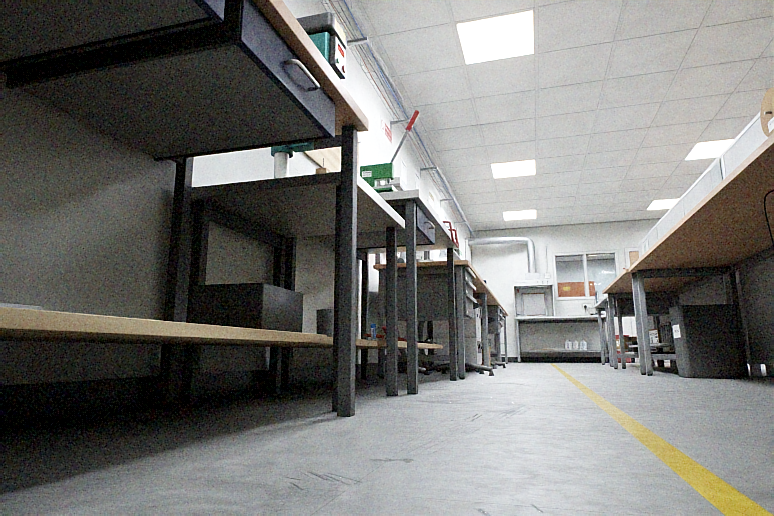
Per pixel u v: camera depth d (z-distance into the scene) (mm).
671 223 5635
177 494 626
